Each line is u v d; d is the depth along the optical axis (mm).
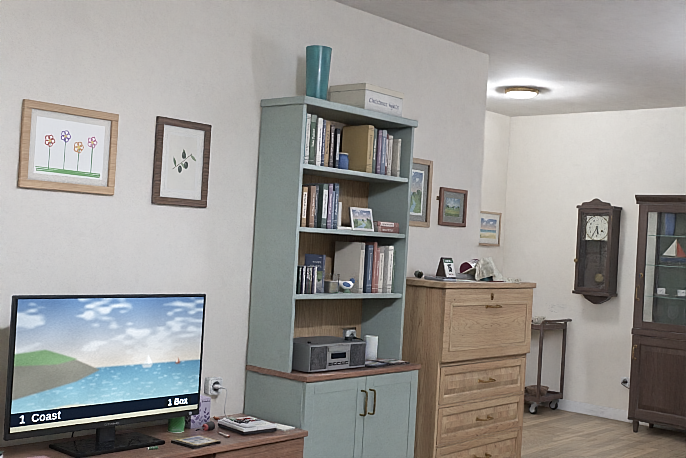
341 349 4061
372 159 4357
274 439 3635
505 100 7169
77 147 3413
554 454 5888
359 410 4103
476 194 5455
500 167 7952
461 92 5300
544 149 7800
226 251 3997
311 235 4366
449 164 5236
